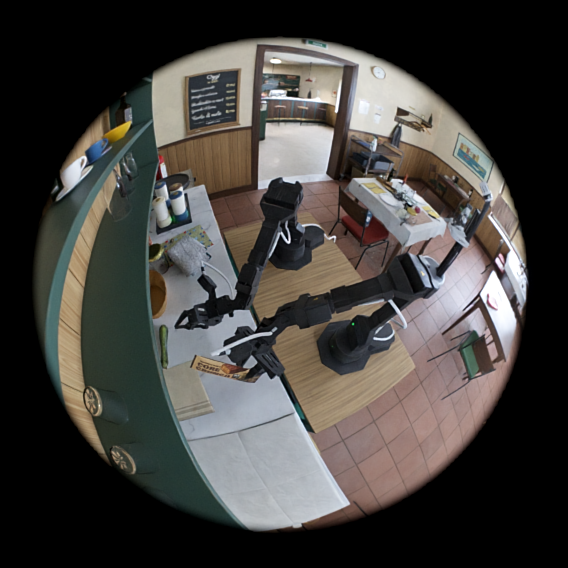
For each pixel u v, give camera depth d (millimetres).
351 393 650
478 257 2668
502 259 2114
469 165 2320
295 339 760
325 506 361
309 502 381
